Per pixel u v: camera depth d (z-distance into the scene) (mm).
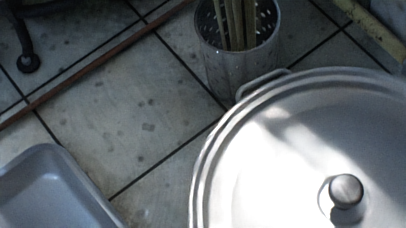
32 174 929
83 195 901
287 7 1022
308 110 648
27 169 921
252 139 641
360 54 976
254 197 610
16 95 997
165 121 957
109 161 938
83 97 985
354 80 652
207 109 959
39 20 1052
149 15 1038
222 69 875
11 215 915
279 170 616
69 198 918
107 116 968
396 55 925
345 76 655
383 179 601
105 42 1024
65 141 957
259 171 621
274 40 857
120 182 923
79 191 906
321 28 1001
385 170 605
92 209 896
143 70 996
